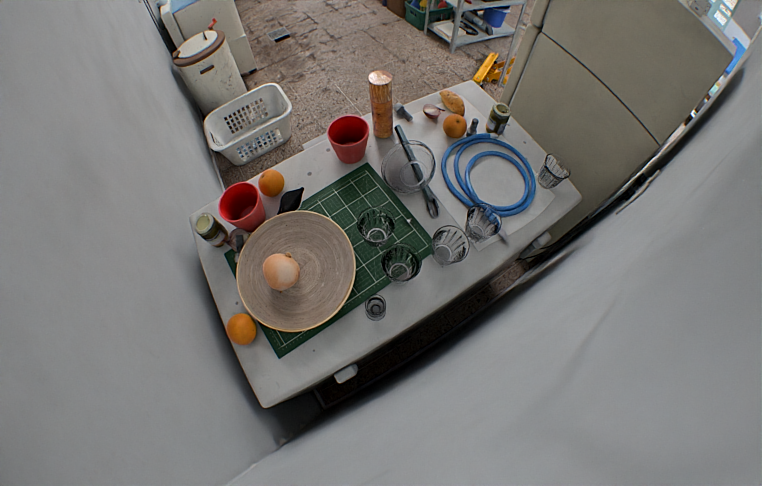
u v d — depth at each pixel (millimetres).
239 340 592
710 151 233
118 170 528
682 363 65
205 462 353
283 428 730
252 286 666
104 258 378
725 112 269
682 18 315
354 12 2608
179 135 1196
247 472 428
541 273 954
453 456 143
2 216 162
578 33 646
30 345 160
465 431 170
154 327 444
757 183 76
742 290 54
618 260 278
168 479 256
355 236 735
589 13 566
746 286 53
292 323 628
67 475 119
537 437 106
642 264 196
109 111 545
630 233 339
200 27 1608
